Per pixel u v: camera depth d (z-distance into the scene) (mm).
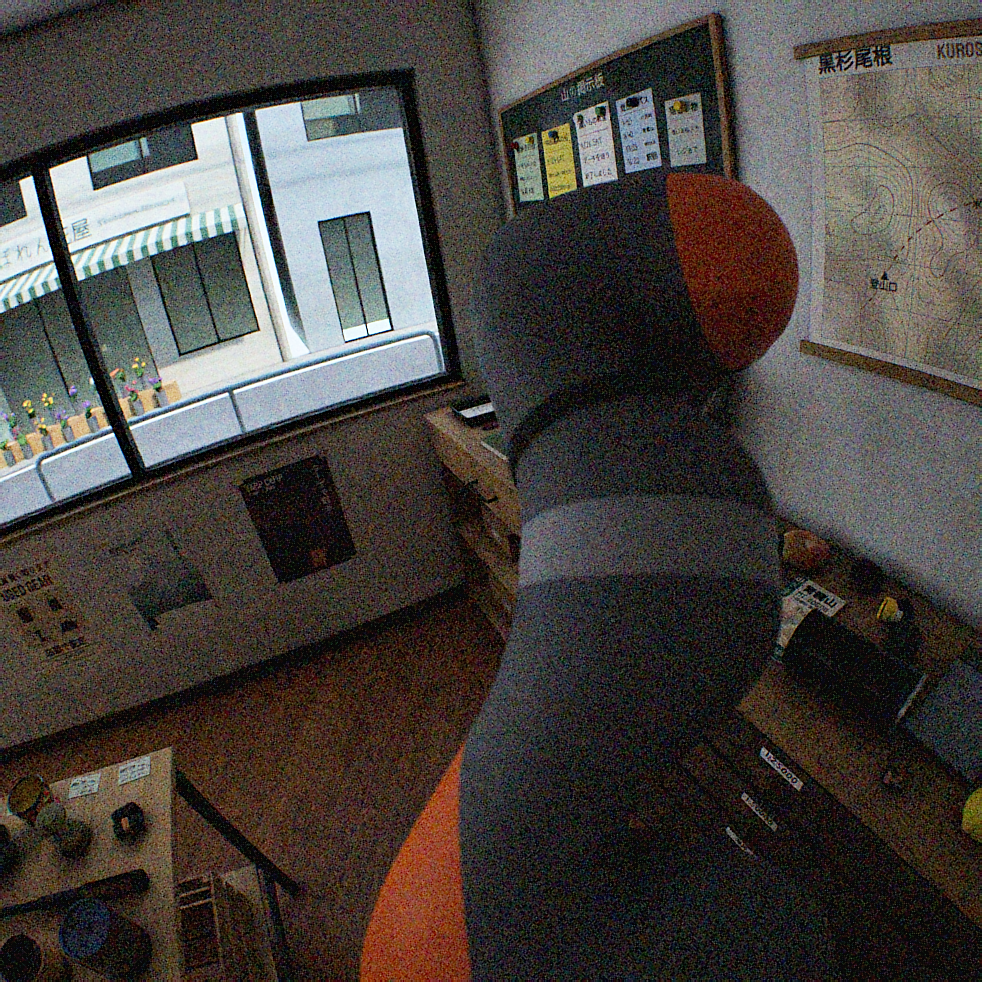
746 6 633
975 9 333
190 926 902
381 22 1258
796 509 1006
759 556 200
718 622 185
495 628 2091
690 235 253
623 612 191
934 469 682
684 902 158
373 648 2080
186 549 1672
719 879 168
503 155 1564
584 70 1044
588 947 145
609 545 204
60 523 1426
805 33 574
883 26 460
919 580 755
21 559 1392
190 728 1759
